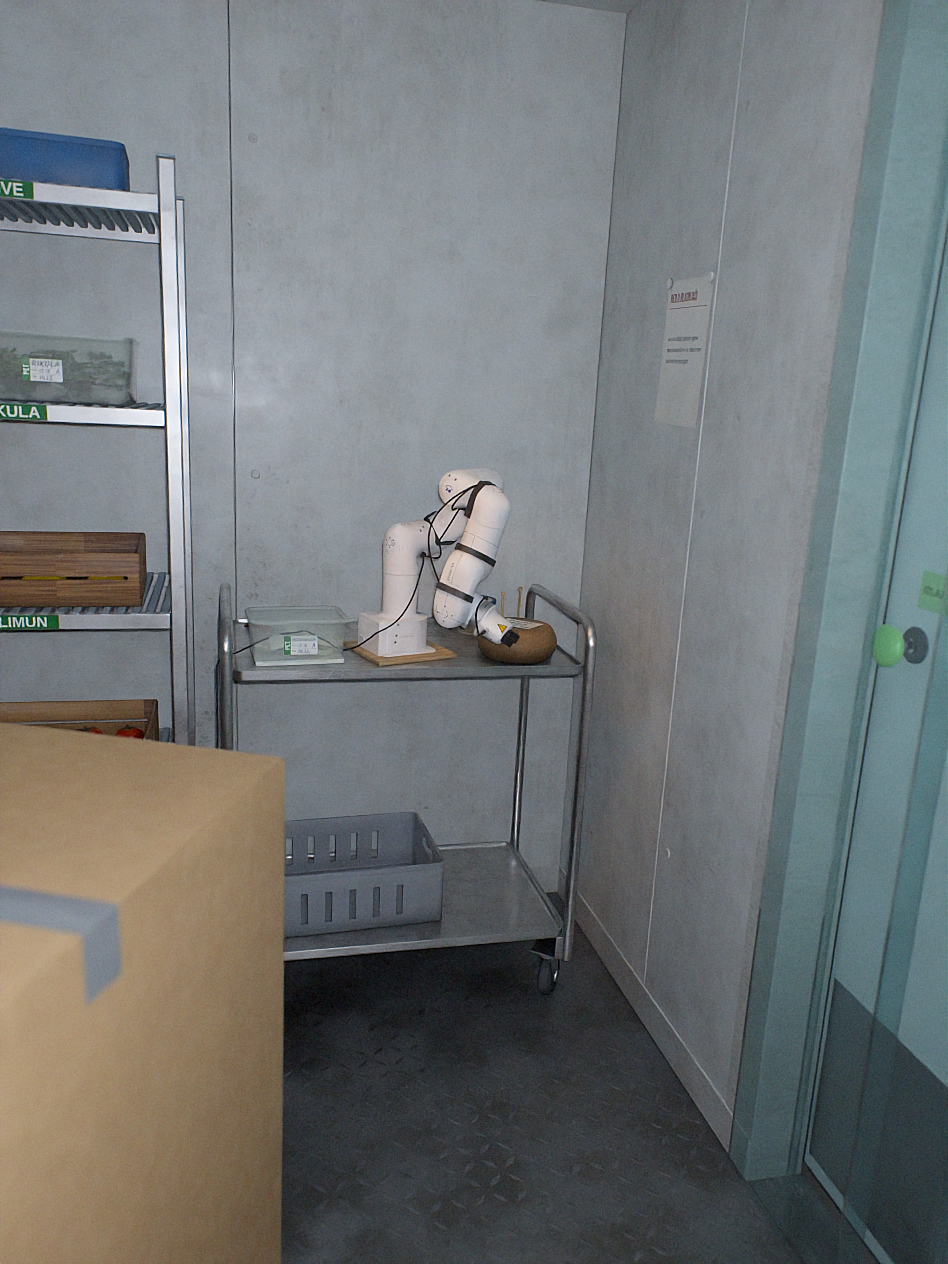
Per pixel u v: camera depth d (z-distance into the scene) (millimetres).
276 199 2287
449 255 2405
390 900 2286
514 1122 1989
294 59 2226
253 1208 1411
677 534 2125
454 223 2390
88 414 1866
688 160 2063
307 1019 2278
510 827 2833
